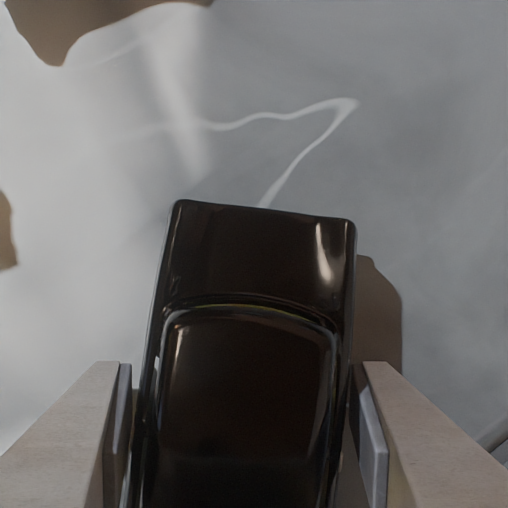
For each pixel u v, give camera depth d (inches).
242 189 8.05
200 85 8.11
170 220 7.25
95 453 6.12
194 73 8.11
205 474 6.60
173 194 8.04
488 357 7.97
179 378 6.68
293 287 7.20
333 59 8.14
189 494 6.60
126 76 8.11
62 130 8.05
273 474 6.60
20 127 8.04
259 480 6.60
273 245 7.27
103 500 6.49
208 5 8.16
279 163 8.07
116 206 8.03
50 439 6.30
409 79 8.13
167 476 6.61
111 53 8.12
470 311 8.00
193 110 8.09
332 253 7.23
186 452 6.61
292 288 7.20
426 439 6.37
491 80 8.14
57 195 8.00
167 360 6.73
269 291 7.18
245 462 6.60
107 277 7.96
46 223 7.98
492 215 8.06
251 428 6.62
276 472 6.60
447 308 8.00
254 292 7.18
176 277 7.15
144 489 6.67
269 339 6.73
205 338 6.73
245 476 6.59
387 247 8.03
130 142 8.07
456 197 8.06
